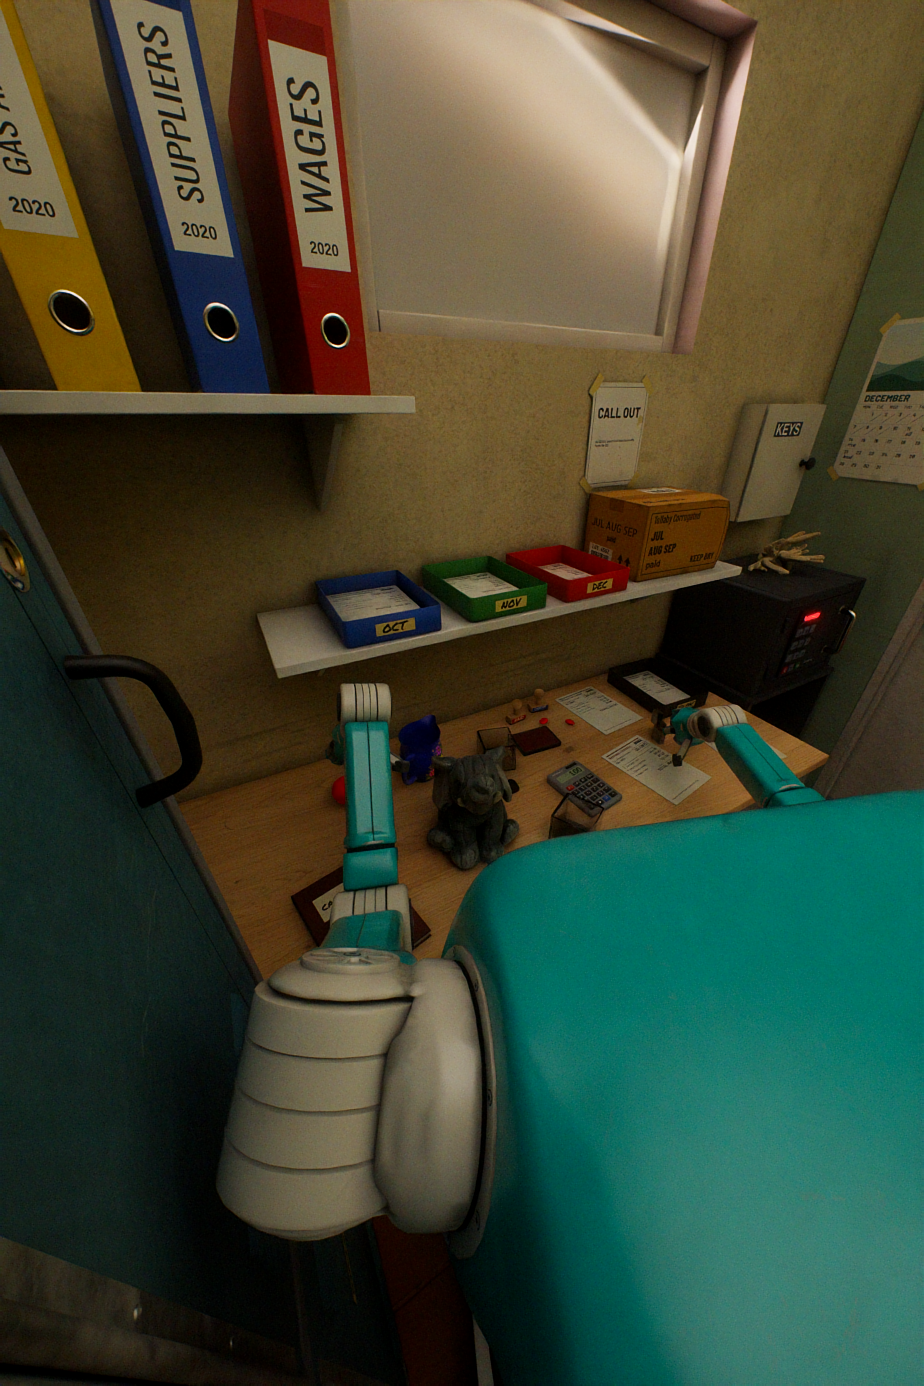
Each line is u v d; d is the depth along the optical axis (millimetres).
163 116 402
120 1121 176
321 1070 205
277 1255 300
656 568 1071
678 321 1113
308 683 1027
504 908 251
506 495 1044
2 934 143
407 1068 205
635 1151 163
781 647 1295
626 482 1185
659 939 227
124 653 828
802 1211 148
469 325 901
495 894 262
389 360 813
